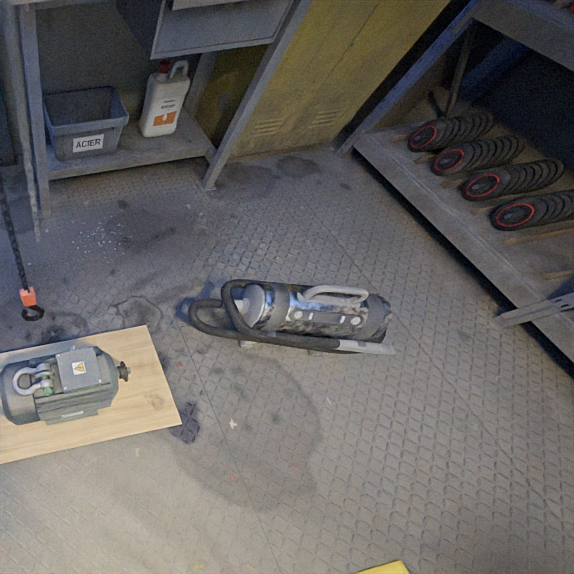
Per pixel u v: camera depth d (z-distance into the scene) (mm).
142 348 1056
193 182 1534
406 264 1276
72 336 1170
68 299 1245
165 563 850
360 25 1081
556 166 1133
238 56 1285
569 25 897
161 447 984
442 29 1256
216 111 1482
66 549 870
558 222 1177
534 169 1127
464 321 1153
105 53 1306
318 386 1058
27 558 863
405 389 1045
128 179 1557
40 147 1125
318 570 834
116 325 1186
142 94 1494
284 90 1247
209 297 1231
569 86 1173
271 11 903
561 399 1016
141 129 1422
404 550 848
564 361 1074
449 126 1269
